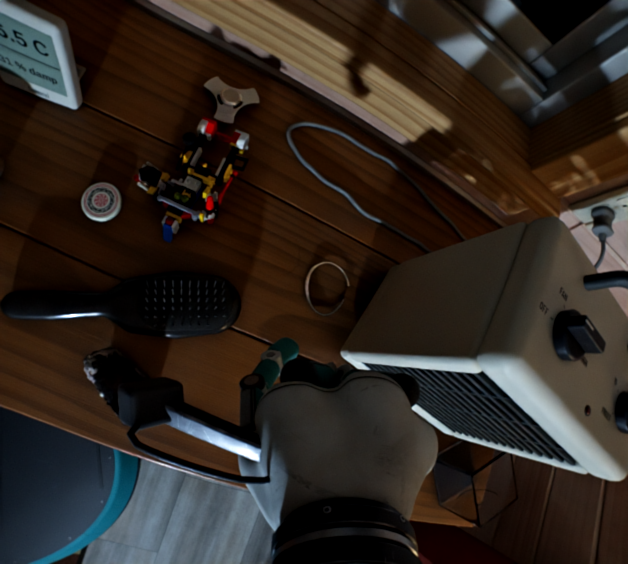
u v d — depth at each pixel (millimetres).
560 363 196
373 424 138
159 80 347
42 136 293
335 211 415
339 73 374
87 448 747
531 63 371
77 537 705
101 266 306
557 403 193
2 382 258
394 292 362
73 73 270
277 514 129
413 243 456
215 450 328
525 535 706
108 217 307
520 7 321
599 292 229
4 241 271
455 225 485
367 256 425
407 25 352
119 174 322
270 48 366
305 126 414
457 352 218
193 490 1062
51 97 289
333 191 417
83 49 316
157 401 133
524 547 694
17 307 257
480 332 213
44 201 289
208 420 141
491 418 275
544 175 397
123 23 336
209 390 334
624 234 445
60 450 721
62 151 300
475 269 262
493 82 382
